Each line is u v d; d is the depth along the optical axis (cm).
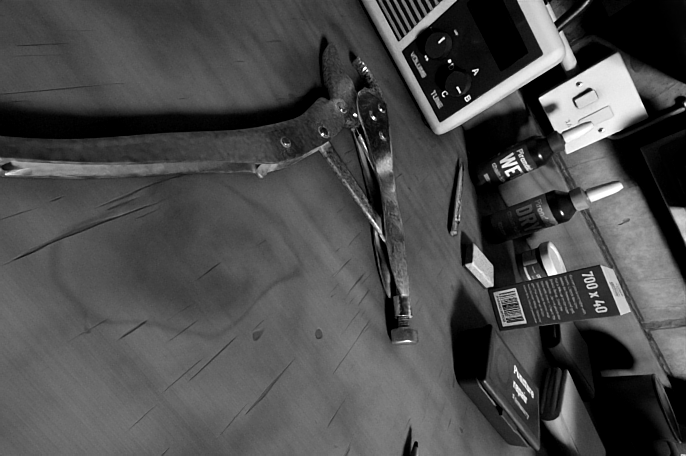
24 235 10.6
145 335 12.0
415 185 31.3
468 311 30.1
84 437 10.0
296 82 23.6
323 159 22.8
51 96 12.5
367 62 33.0
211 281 14.4
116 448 10.4
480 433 24.9
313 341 17.1
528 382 27.9
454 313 28.2
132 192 13.3
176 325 12.8
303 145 19.6
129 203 13.1
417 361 22.5
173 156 13.6
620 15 36.2
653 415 42.0
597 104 38.0
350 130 26.5
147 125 14.7
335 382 17.2
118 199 12.9
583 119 39.2
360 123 25.5
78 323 10.8
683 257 43.7
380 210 24.9
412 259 26.5
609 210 45.5
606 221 46.3
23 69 12.1
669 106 37.6
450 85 32.5
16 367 9.5
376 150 25.4
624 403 44.3
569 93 38.8
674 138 35.8
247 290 15.4
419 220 29.5
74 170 11.9
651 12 34.9
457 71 31.7
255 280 15.9
